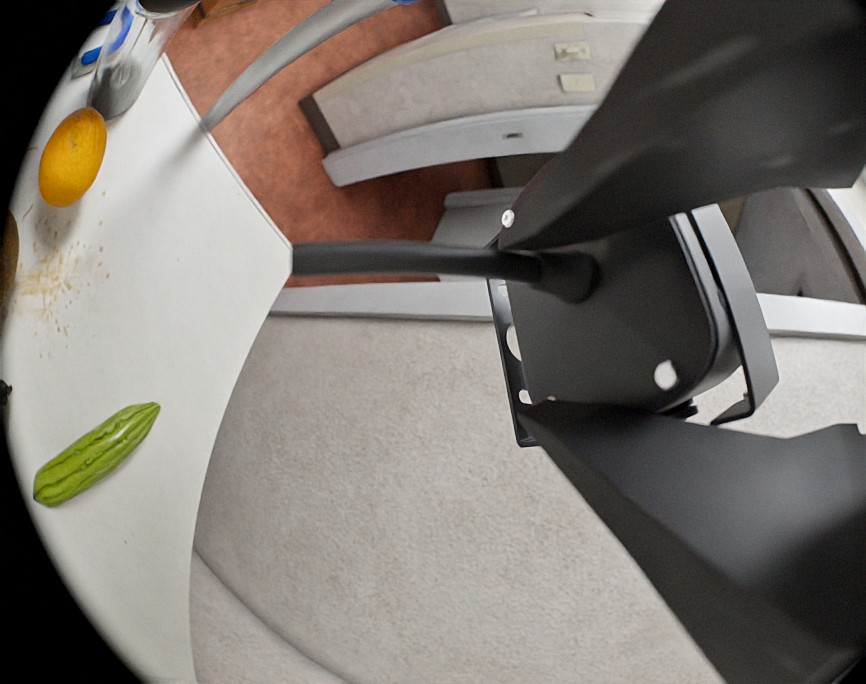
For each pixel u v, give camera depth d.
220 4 0.367
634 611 0.277
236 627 0.253
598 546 0.345
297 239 1.277
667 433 0.052
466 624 0.316
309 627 0.324
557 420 0.063
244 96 0.158
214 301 0.240
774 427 0.346
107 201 0.103
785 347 0.400
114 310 0.130
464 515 0.411
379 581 0.371
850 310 0.357
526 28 0.760
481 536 0.390
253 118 0.887
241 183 0.250
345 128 1.222
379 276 1.904
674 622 0.247
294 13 0.810
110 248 0.118
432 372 0.552
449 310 0.593
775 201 1.369
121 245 0.129
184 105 0.148
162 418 0.176
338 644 0.305
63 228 0.060
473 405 0.502
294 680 0.196
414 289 0.645
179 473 0.183
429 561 0.381
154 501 0.145
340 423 0.539
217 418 0.241
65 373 0.073
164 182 0.160
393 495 0.448
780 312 0.417
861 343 0.330
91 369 0.103
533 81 0.945
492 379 0.518
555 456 0.056
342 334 0.655
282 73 0.933
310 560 0.402
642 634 0.252
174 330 0.196
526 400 0.486
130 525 0.106
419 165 1.312
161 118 0.129
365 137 1.263
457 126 1.118
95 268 0.105
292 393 0.605
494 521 0.398
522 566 0.354
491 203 2.536
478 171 3.319
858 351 0.327
